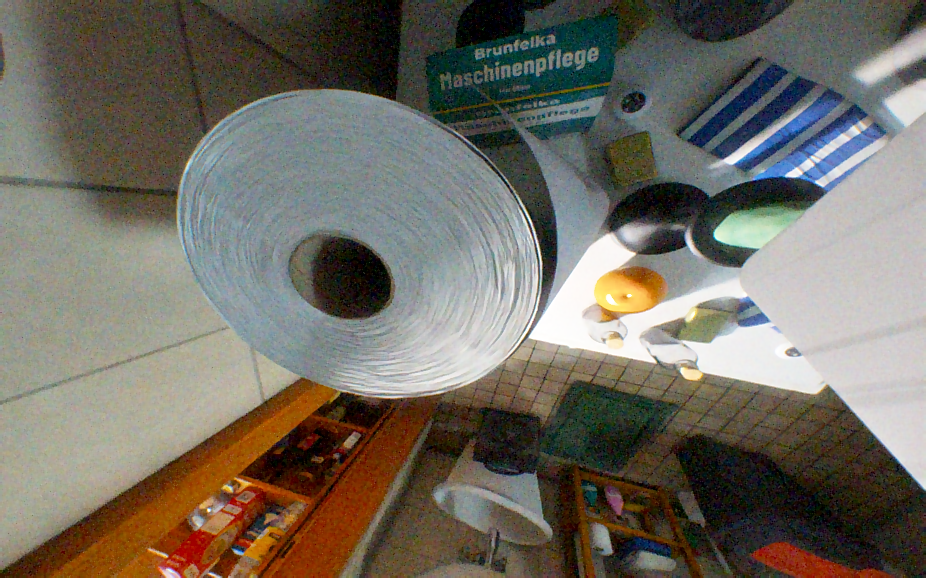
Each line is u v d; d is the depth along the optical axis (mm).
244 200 97
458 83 204
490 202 80
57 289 162
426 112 309
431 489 1613
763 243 124
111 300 185
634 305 287
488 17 243
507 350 100
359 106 76
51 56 137
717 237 149
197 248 112
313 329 118
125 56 159
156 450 242
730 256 154
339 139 81
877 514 1340
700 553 1464
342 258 132
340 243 121
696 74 249
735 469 1167
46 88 139
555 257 346
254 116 84
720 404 1272
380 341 112
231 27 200
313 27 256
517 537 1394
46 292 159
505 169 316
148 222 190
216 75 201
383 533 1351
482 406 1610
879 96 230
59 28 137
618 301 293
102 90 155
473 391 1575
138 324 203
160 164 187
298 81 259
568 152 295
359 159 82
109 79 156
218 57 199
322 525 864
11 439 164
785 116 241
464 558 1278
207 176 97
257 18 213
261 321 123
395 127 77
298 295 111
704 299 329
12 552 179
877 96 231
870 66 225
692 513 1437
